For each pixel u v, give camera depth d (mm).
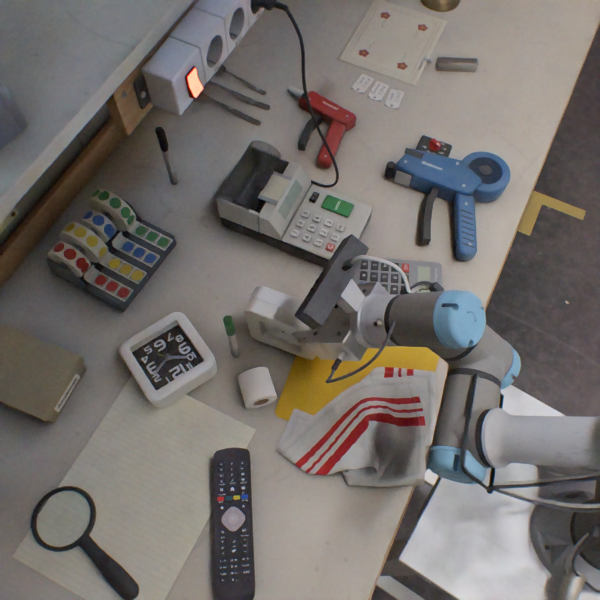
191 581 775
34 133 586
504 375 681
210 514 811
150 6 671
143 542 793
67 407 871
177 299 953
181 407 875
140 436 854
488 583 795
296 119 1126
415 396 888
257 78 1169
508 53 1220
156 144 1090
